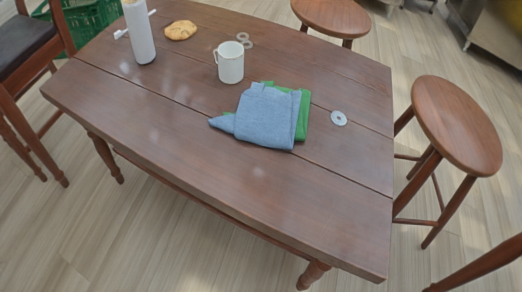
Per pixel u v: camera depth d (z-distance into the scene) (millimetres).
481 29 1576
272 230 372
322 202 396
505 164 1060
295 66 603
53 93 511
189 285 707
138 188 883
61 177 805
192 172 415
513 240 386
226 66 516
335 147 464
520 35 1414
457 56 1727
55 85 528
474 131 514
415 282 725
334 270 756
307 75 586
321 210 388
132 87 530
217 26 697
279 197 398
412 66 1512
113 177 899
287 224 372
